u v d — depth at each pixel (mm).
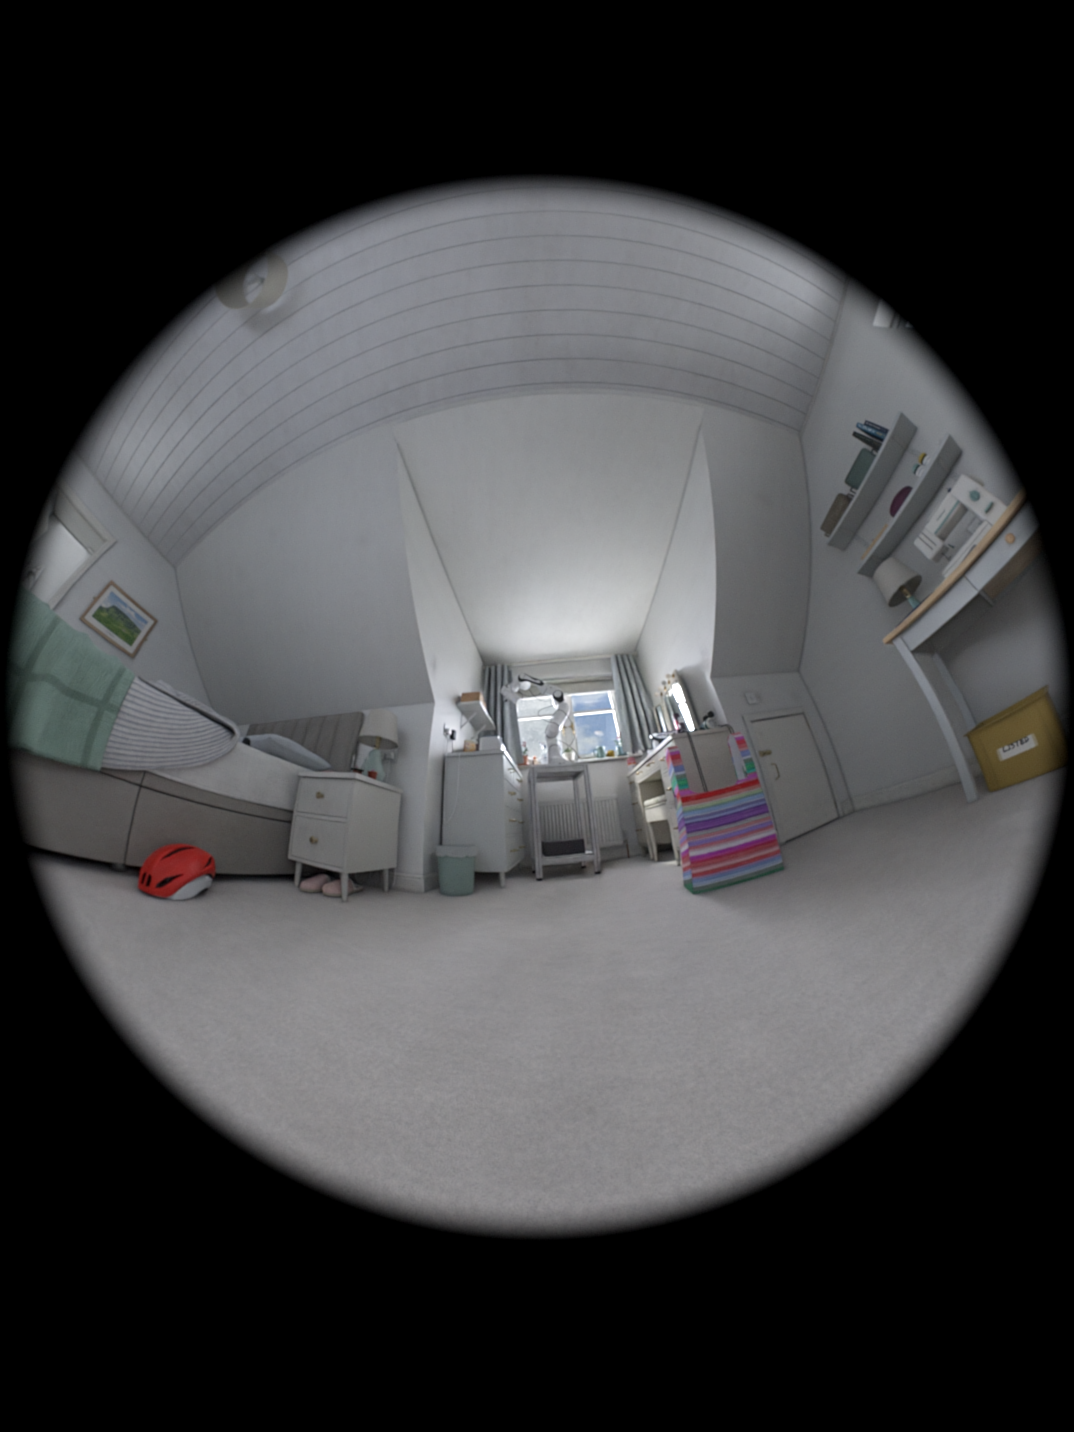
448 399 848
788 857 749
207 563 1071
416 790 1335
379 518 1141
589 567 1925
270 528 1068
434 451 1054
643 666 2738
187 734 449
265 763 809
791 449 832
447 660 1864
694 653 1674
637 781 1979
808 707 1339
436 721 1590
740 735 956
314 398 603
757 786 831
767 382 552
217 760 574
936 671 441
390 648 1455
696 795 906
